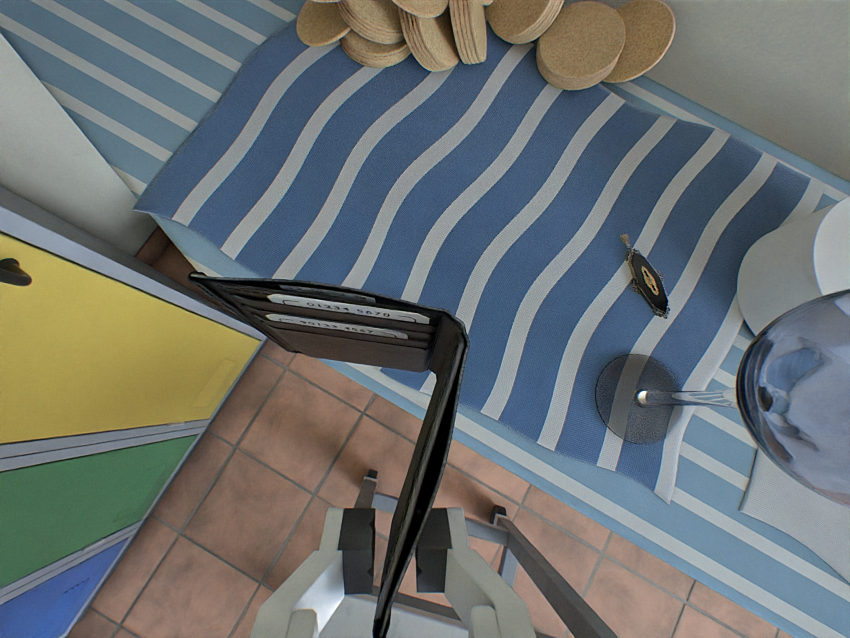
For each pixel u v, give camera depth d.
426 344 0.167
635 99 0.408
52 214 0.834
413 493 0.120
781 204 0.392
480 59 0.374
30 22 0.392
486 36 0.411
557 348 0.357
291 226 0.366
